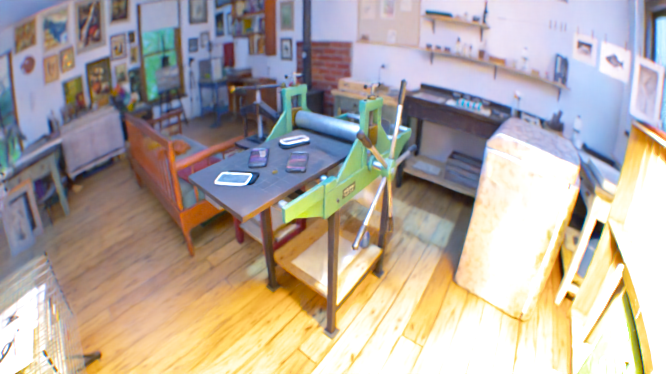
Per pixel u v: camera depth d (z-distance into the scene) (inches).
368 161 52.61
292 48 164.64
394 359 54.34
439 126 121.35
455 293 68.75
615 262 37.91
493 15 87.44
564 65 68.94
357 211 102.99
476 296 67.11
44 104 110.84
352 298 69.13
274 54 173.33
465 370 49.94
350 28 134.63
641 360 11.25
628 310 17.49
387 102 110.10
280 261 67.90
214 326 60.06
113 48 147.58
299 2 149.24
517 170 50.48
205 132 187.93
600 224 71.21
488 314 61.55
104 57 142.26
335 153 50.63
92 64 136.27
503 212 55.43
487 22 87.76
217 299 67.07
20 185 67.27
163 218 96.74
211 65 181.94
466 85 106.35
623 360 14.35
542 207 47.46
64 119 119.40
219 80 195.63
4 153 88.66
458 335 57.71
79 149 122.81
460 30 99.58
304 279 63.06
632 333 14.95
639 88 31.89
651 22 29.01
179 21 191.08
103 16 130.76
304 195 40.01
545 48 76.79
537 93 85.43
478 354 52.60
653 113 28.19
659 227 20.23
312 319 63.67
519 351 50.71
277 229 80.60
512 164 51.10
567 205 42.50
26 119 99.55
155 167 82.43
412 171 112.60
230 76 187.60
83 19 118.29
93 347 47.35
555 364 44.76
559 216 44.92
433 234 91.88
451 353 53.99
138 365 47.56
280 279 74.34
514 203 52.77
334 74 148.26
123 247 80.60
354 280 62.90
